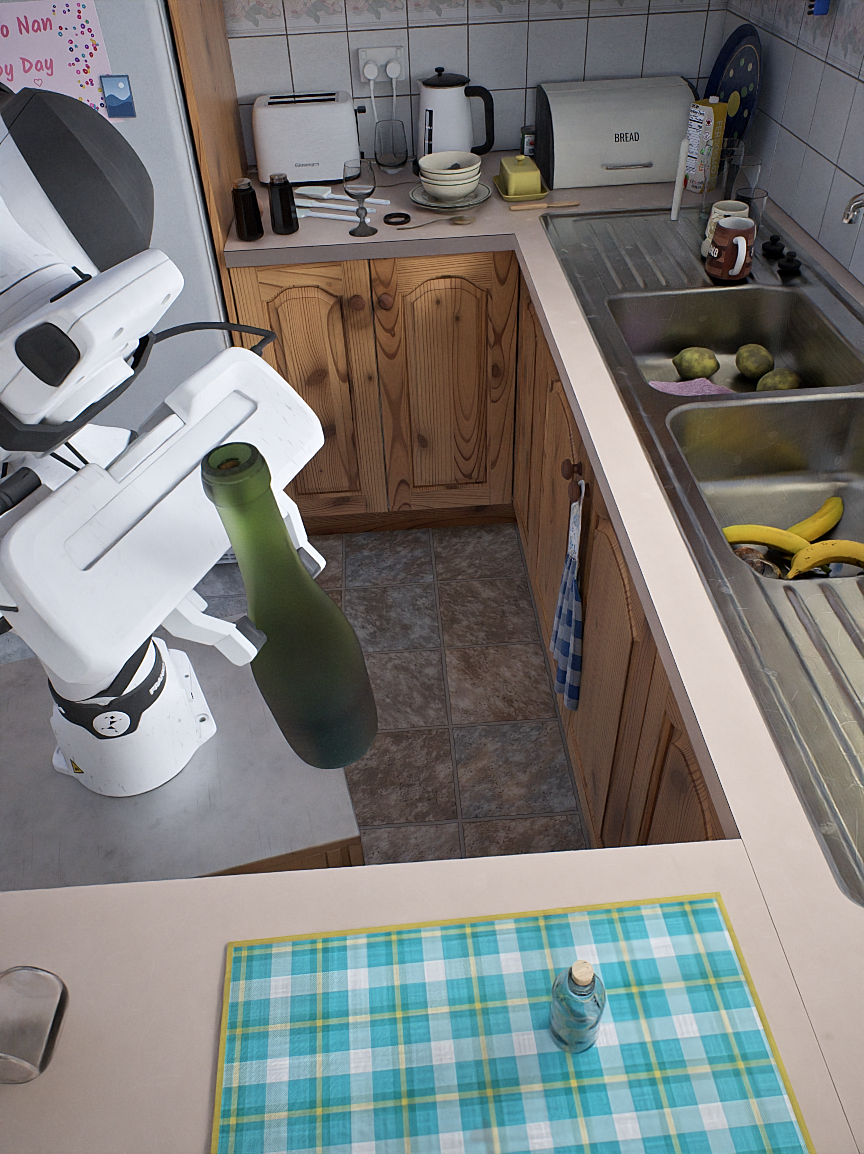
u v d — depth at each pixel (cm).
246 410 47.6
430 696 213.3
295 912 78.2
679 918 76.1
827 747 89.5
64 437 41.5
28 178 45.4
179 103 178.7
